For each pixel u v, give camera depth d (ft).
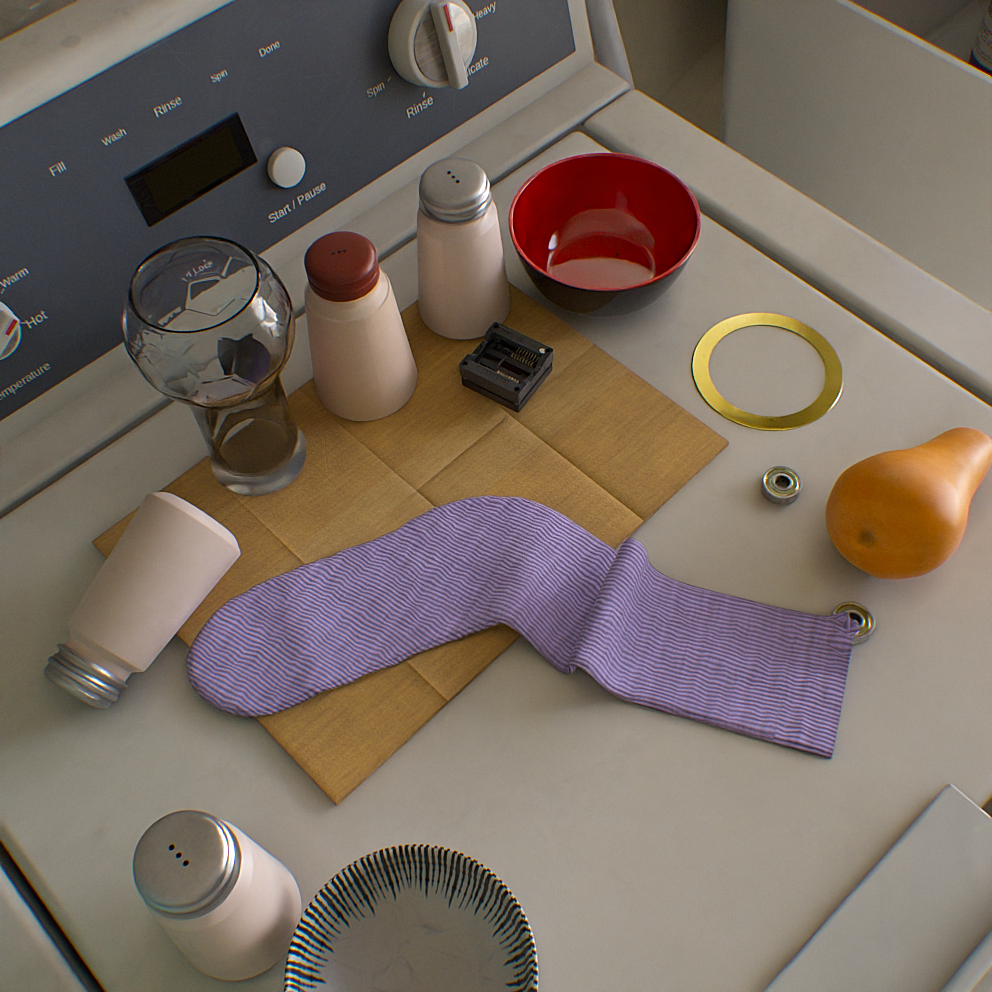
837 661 1.924
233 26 2.152
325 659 1.942
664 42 4.199
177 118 2.163
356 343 2.053
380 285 2.039
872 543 1.906
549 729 1.895
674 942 1.712
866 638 1.950
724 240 2.465
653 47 4.170
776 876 1.758
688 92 4.534
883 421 2.200
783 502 2.101
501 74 2.622
